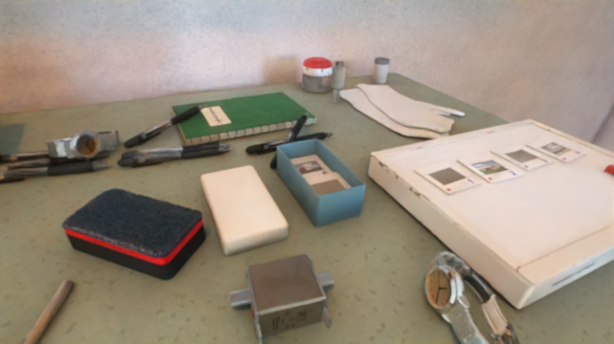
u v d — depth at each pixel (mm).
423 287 276
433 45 882
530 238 282
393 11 779
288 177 376
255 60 700
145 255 260
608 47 1241
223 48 660
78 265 282
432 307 255
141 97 643
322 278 260
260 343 218
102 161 424
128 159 410
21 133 481
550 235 286
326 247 311
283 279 242
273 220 313
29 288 261
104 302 253
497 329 240
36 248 296
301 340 233
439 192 335
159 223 285
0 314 242
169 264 265
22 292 258
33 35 528
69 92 589
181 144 470
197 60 651
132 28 579
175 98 622
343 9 724
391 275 285
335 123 552
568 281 274
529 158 400
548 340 240
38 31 528
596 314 260
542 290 254
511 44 1008
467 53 950
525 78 1125
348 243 316
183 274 278
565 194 340
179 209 303
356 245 314
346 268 290
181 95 636
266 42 690
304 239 319
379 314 253
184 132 477
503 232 287
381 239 322
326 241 317
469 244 286
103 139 426
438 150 411
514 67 1071
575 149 423
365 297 266
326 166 398
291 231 327
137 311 248
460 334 228
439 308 244
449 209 309
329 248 310
